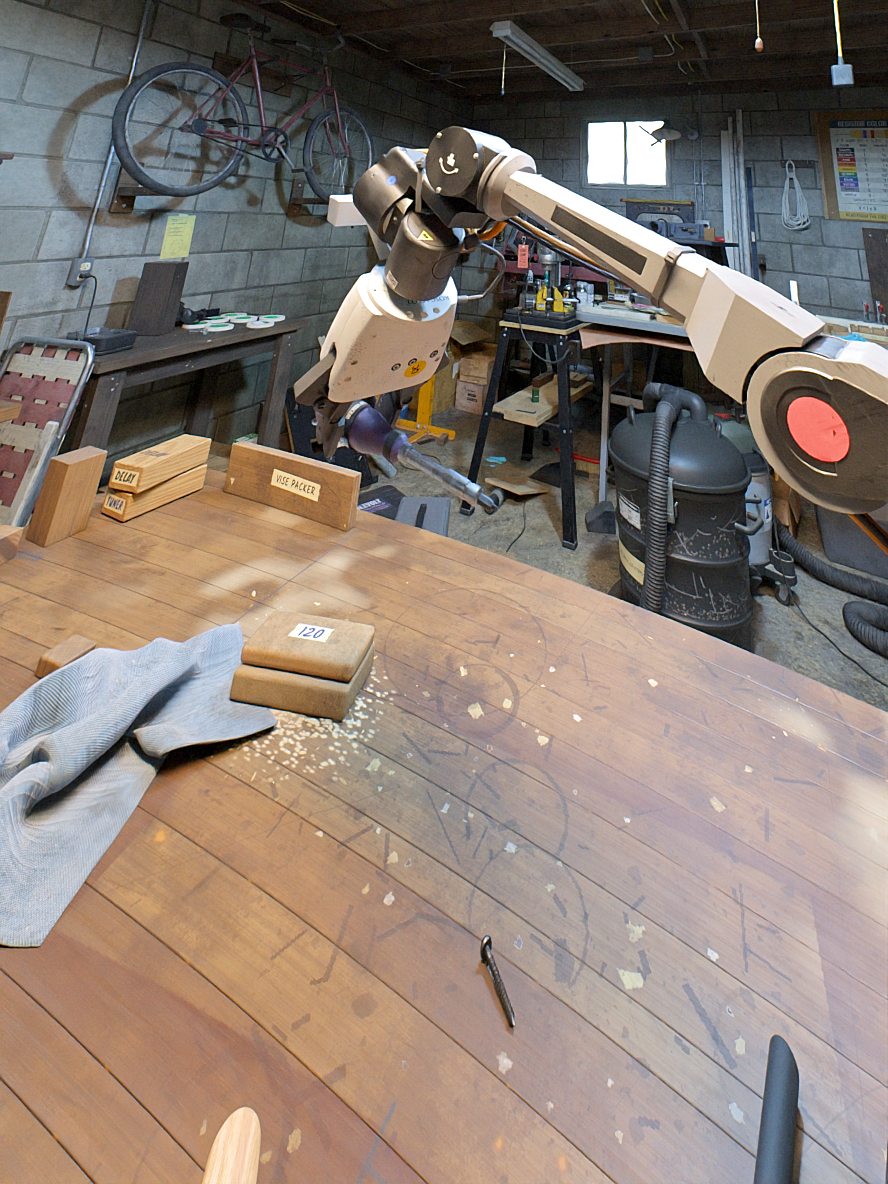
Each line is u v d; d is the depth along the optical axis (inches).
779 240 170.53
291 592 28.50
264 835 18.71
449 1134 13.89
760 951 16.99
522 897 17.46
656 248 13.63
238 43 129.45
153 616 27.25
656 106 195.48
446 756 20.95
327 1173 13.46
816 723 23.66
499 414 114.81
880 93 169.36
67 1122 14.16
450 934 16.67
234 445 38.41
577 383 130.39
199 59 120.91
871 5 121.08
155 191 97.59
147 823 19.15
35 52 96.62
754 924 17.49
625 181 196.38
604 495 112.96
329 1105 14.18
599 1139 13.97
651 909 17.48
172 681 22.27
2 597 29.08
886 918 18.14
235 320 111.87
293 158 141.61
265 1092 14.35
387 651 25.10
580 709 22.96
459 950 16.40
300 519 34.61
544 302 120.98
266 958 16.24
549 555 99.42
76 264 98.93
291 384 138.85
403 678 23.84
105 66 105.24
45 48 97.80
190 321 107.64
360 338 18.02
